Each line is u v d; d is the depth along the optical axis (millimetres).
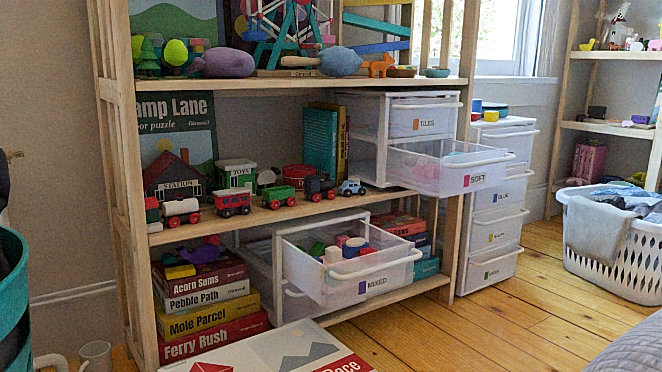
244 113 1352
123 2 793
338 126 1261
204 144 1192
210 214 1061
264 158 1422
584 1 2207
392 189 1297
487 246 1560
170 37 1086
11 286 508
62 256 1160
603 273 1645
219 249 1189
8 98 1024
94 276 1215
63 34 1056
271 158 1436
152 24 1060
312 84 1046
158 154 1130
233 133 1347
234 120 1340
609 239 1528
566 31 2175
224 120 1323
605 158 2372
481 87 1890
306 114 1346
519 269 1797
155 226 940
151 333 957
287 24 1113
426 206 1888
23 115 1047
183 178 1074
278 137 1433
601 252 1556
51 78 1062
